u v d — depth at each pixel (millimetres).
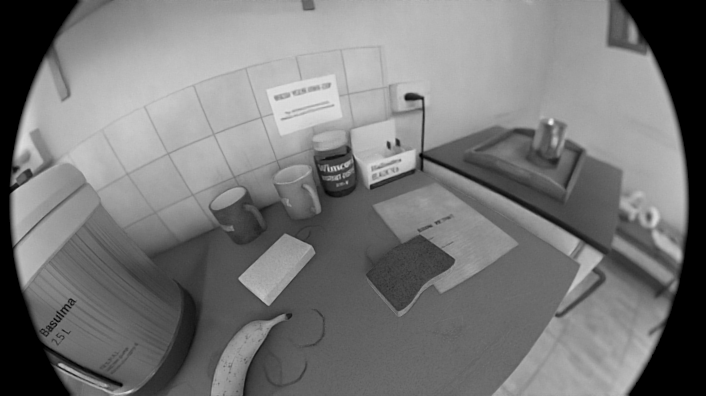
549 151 329
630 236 496
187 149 315
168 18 198
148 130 262
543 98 936
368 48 377
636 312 479
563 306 730
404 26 390
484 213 321
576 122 829
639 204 547
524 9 513
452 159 490
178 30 217
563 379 473
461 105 610
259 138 375
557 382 477
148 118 254
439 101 557
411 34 408
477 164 442
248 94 324
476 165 446
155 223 339
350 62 378
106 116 215
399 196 397
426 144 621
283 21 290
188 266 327
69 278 83
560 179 332
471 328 182
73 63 136
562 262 207
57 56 107
